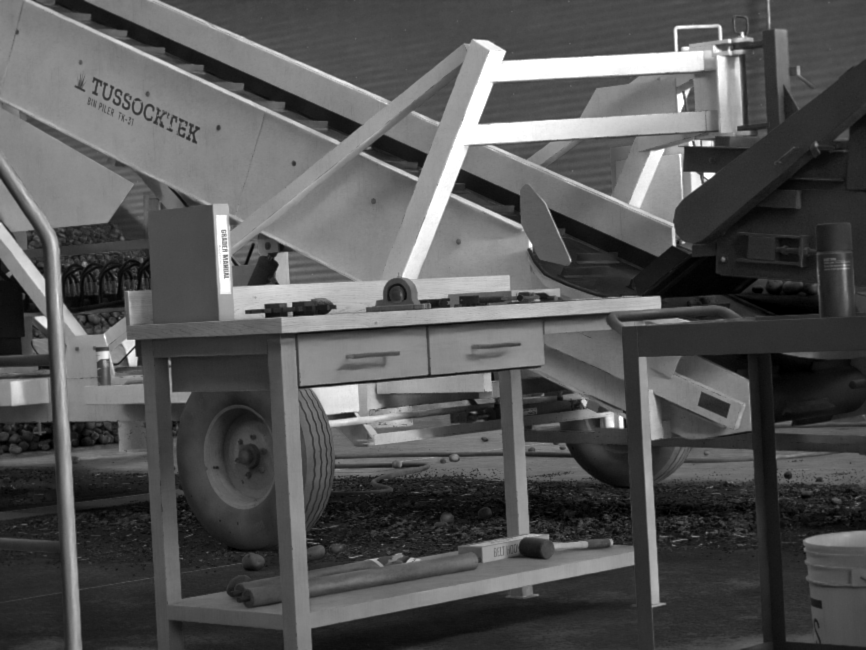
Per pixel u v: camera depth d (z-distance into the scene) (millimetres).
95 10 11559
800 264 7849
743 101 8459
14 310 11410
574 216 9614
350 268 9158
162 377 5782
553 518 9070
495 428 9279
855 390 8624
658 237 9333
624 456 10322
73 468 14042
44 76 10367
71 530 3289
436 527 8822
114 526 9851
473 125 8526
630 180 9575
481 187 9926
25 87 10460
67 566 3286
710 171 8163
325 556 8201
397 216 8977
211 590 7393
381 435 8737
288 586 5444
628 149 9712
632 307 6362
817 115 7669
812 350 3964
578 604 6574
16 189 3262
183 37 11159
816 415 8498
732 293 8871
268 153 9437
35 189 10295
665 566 7371
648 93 8752
